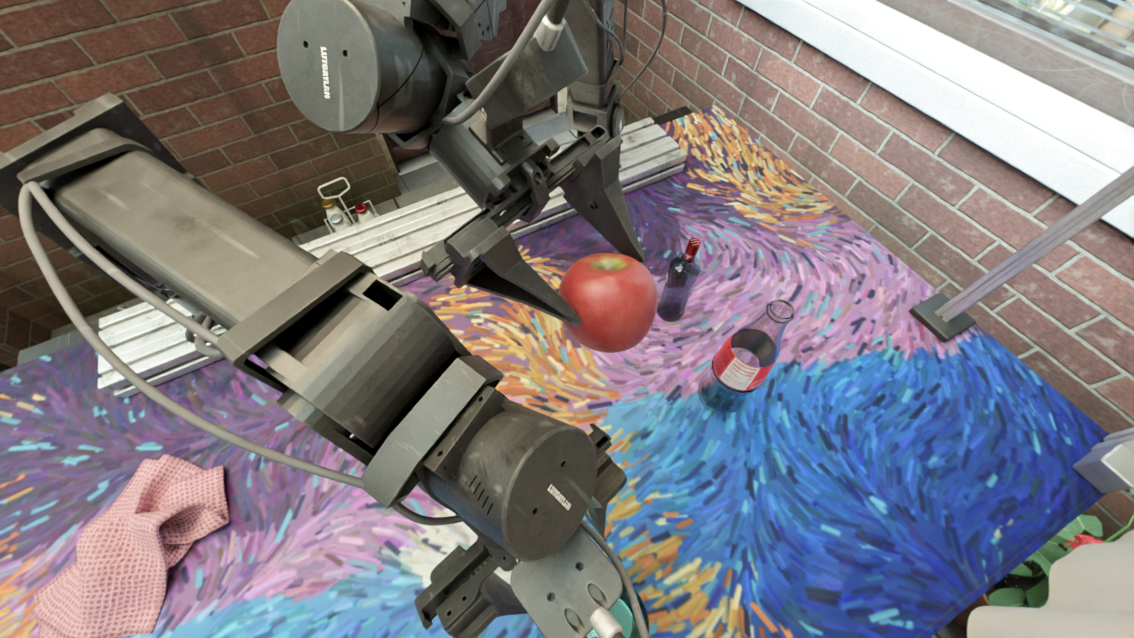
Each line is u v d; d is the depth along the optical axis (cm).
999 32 86.4
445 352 22.0
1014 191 93.1
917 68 94.7
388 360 19.5
